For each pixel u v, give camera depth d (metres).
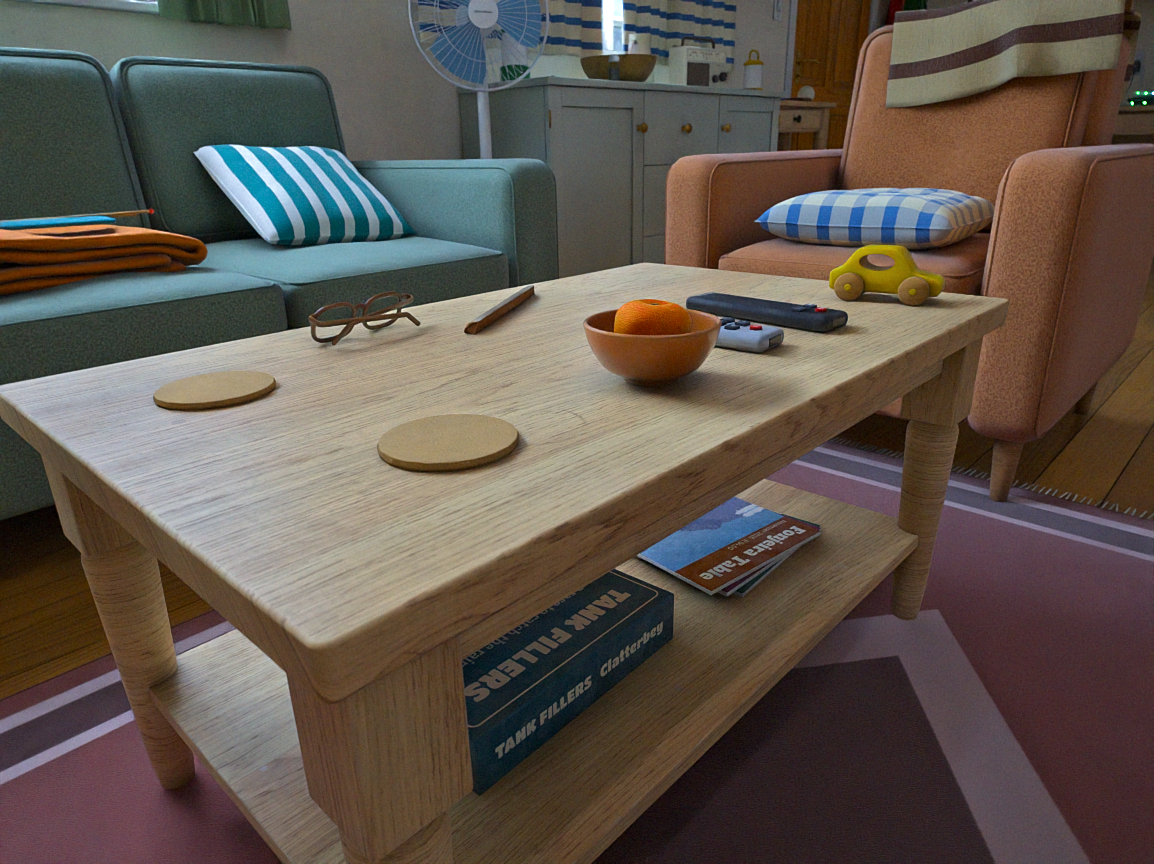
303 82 1.864
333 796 0.380
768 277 1.083
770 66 3.838
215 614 1.089
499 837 0.566
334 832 0.574
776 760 0.806
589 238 2.553
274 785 0.618
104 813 0.762
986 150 1.604
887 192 1.511
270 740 0.665
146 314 1.143
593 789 0.606
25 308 1.065
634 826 0.732
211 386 0.613
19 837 0.737
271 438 0.514
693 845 0.711
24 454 1.095
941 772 0.786
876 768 0.793
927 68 1.653
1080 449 1.601
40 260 1.145
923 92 1.665
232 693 0.725
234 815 0.756
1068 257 1.147
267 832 0.576
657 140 2.680
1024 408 1.235
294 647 0.308
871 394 0.647
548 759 0.637
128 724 0.881
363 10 2.242
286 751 0.653
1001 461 1.336
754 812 0.744
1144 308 2.880
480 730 0.594
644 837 0.720
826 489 1.432
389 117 2.381
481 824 0.577
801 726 0.852
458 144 2.589
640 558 0.943
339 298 1.367
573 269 2.531
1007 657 0.957
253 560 0.359
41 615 1.108
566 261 2.498
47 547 1.303
